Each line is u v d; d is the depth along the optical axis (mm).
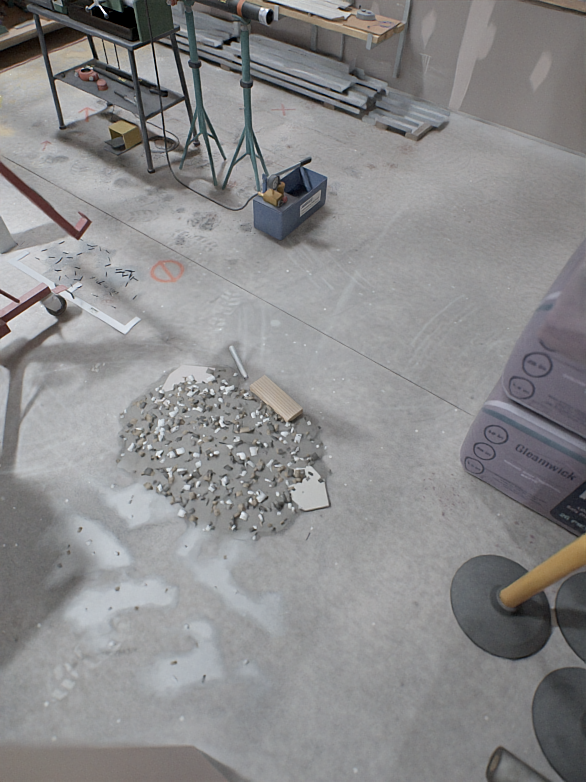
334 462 1980
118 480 1913
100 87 3045
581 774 1399
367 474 1953
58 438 2012
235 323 2396
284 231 2731
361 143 3370
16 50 4073
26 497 1865
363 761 1431
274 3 3428
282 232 2720
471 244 2781
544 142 3417
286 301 2490
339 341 2346
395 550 1783
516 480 1771
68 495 1874
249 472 1903
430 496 1906
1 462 1945
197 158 3216
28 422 2052
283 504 1859
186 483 1885
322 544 1790
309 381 2207
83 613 1638
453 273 2639
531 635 1601
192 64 2603
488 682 1552
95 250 2677
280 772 1412
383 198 3012
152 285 2533
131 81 3125
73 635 1601
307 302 2489
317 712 1496
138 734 1455
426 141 3405
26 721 1466
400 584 1716
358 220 2882
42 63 3949
